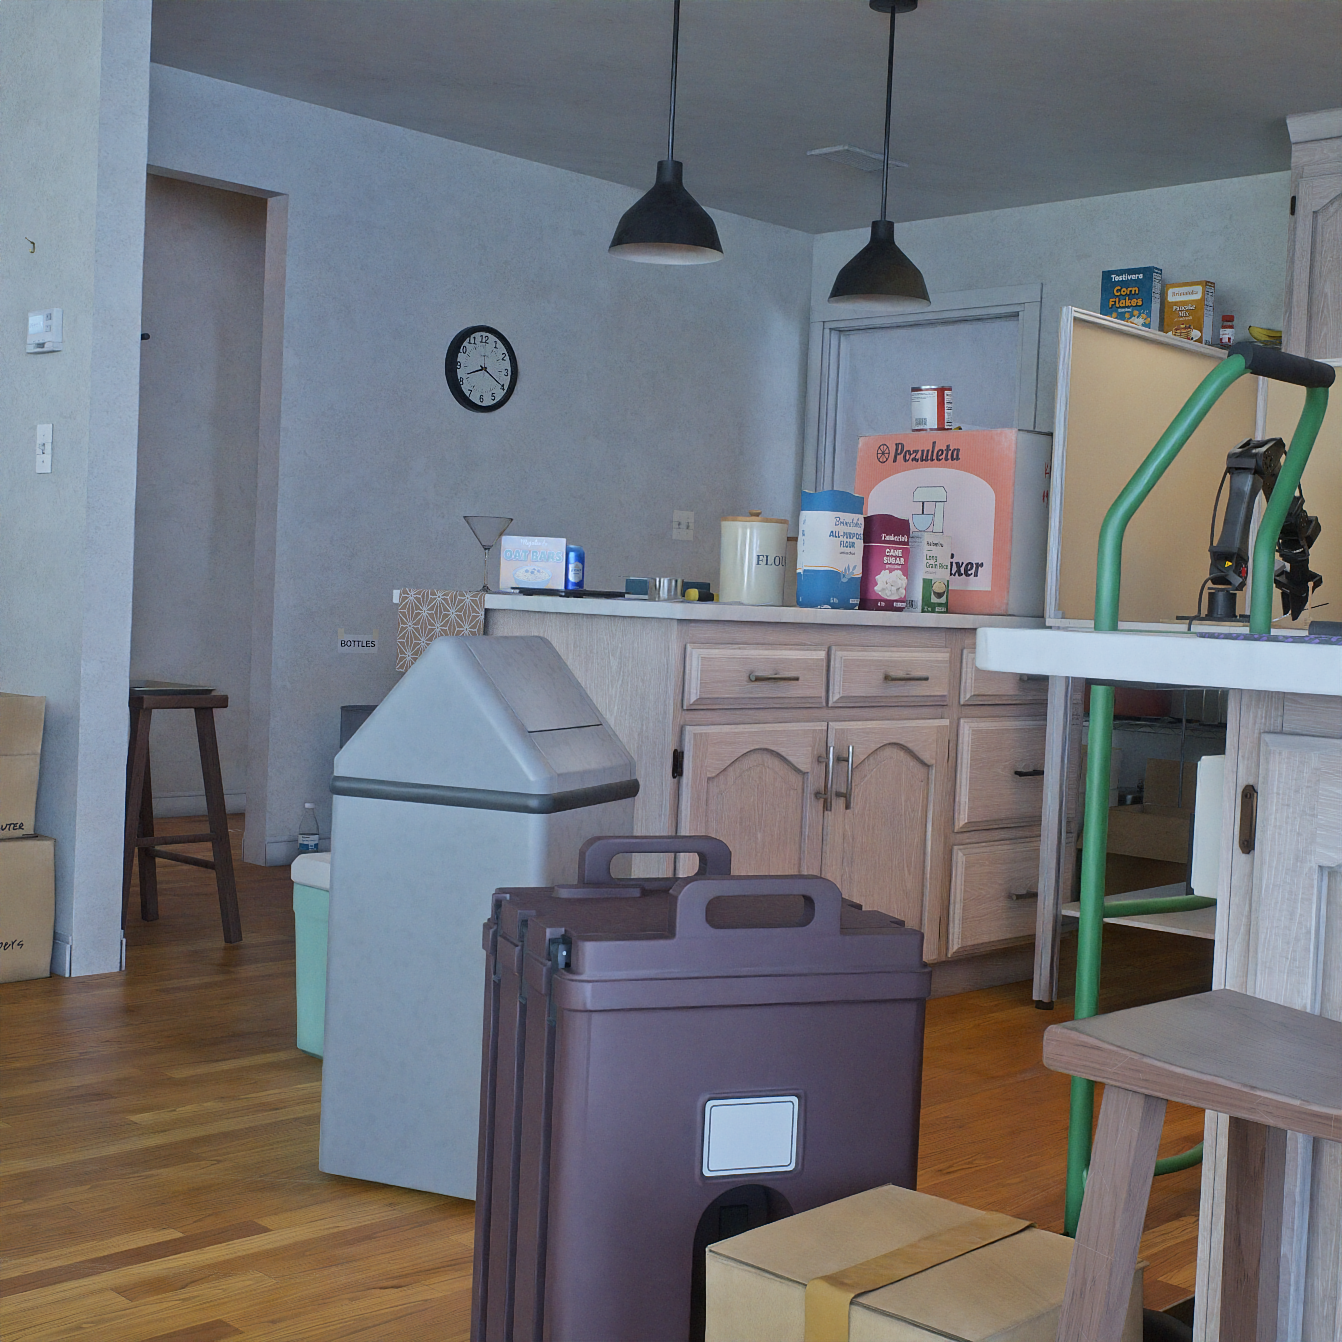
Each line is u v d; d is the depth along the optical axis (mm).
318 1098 3355
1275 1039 1360
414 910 2818
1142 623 4195
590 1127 1937
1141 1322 1775
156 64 5600
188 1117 3202
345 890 2864
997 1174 3082
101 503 4252
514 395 6664
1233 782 1585
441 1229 2700
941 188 6806
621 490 7064
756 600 4177
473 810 2776
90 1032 3761
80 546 4245
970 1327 1590
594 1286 1947
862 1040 2041
